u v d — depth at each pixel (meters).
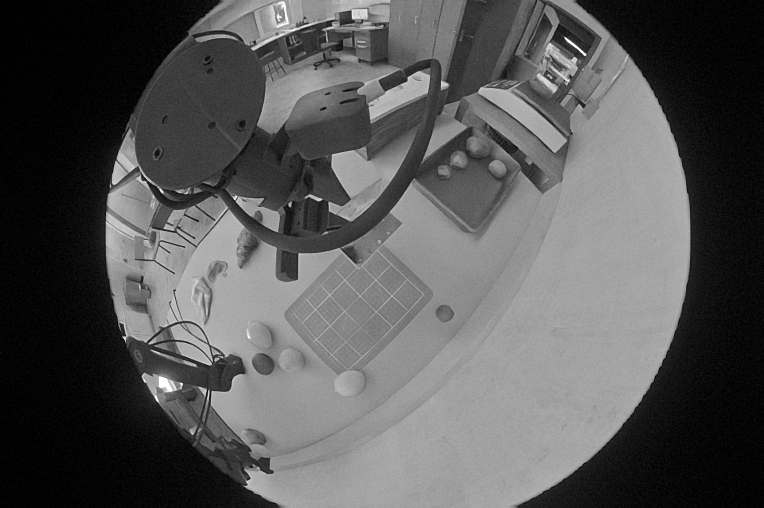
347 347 0.344
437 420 0.180
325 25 2.109
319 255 0.401
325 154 0.094
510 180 0.450
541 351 0.153
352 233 0.052
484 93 0.489
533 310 0.231
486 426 0.115
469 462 0.073
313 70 2.176
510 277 0.355
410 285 0.393
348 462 0.147
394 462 0.122
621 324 0.062
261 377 0.291
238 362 0.279
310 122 0.073
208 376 0.150
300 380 0.308
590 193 0.244
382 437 0.201
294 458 0.162
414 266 0.408
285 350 0.293
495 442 0.083
